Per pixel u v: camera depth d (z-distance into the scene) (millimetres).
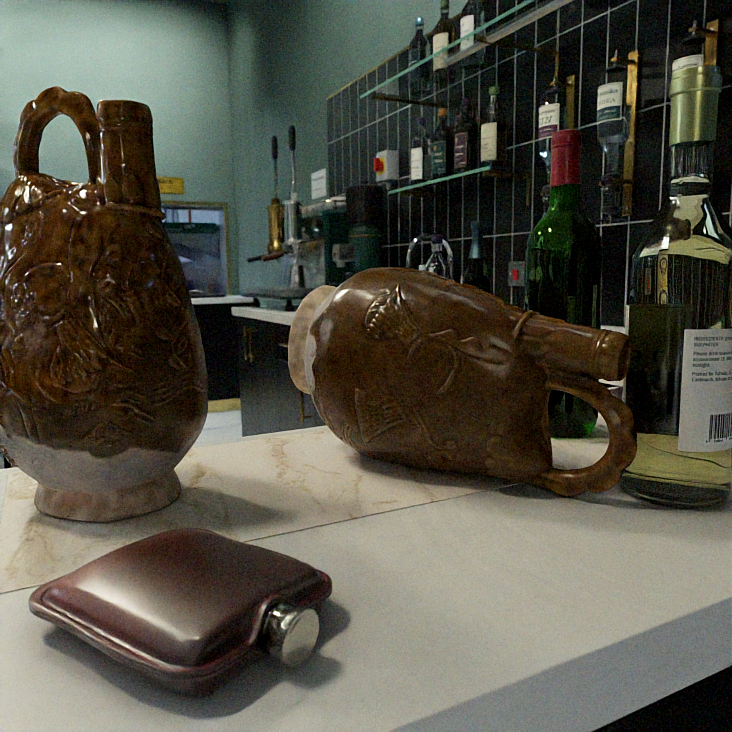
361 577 347
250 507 452
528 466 462
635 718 296
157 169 4980
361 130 3175
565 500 458
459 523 419
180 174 5064
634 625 296
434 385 471
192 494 481
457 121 2297
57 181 450
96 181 417
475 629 294
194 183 5122
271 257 2978
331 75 3448
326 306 533
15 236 423
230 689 255
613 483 440
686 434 427
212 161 5167
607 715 286
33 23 4485
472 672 263
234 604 265
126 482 426
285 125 4122
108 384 395
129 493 434
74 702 248
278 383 2884
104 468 410
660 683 301
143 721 237
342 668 267
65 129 4655
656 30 1660
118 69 4769
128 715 240
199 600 270
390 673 263
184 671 239
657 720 304
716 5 1513
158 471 441
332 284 2952
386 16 2884
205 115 5099
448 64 2037
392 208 2960
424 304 484
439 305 480
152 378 407
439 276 517
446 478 509
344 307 513
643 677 295
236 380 4964
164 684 248
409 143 2783
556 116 1866
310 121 3753
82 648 284
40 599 295
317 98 3637
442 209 2597
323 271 2954
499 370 456
